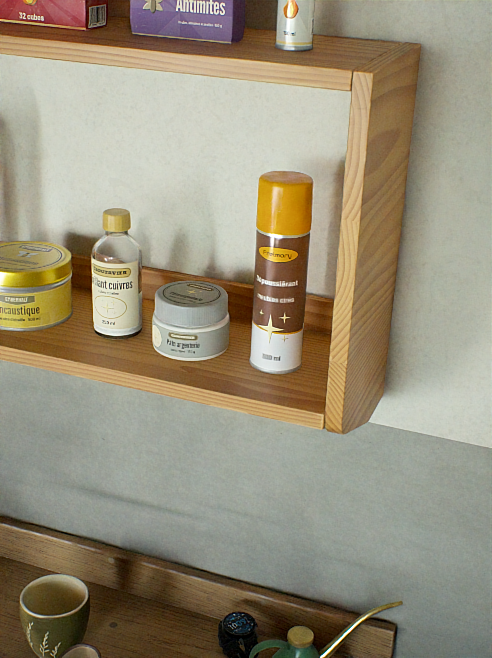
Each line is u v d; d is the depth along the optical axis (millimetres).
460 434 1147
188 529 1346
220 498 1307
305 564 1297
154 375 1031
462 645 1257
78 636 1253
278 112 1080
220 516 1318
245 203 1134
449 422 1146
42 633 1227
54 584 1298
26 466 1409
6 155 1225
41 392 1348
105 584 1410
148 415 1298
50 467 1393
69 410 1342
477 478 1160
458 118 1014
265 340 1033
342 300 913
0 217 1264
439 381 1131
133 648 1301
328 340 1128
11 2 1000
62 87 1162
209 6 931
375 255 970
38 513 1435
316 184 1095
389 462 1195
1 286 1096
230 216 1147
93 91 1150
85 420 1339
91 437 1346
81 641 1273
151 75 1117
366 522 1239
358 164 860
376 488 1215
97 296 1090
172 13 947
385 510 1222
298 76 851
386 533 1234
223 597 1340
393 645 1282
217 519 1322
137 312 1104
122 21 1061
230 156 1119
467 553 1203
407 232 1079
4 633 1317
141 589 1388
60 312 1135
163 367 1049
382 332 1081
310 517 1266
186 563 1370
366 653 1288
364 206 884
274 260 995
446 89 1007
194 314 1043
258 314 1029
